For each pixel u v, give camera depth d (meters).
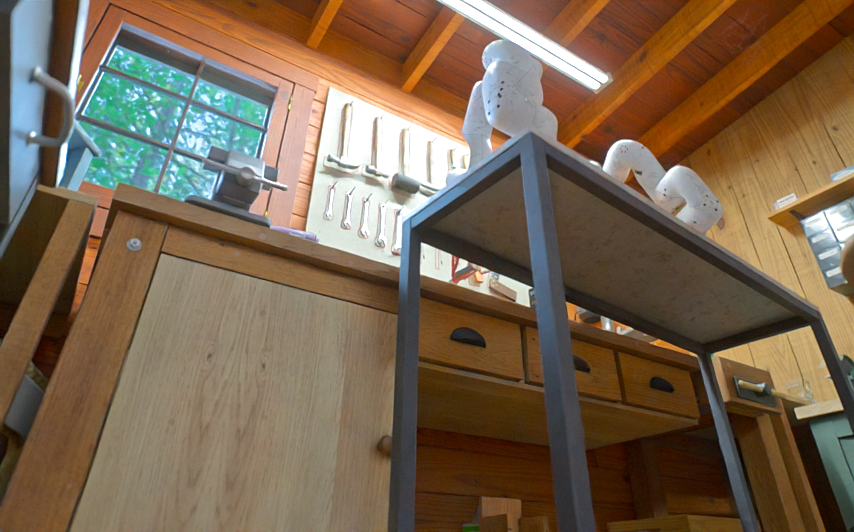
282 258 1.133
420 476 1.699
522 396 1.410
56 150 0.810
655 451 2.188
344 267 1.176
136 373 0.884
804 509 1.733
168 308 0.959
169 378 0.907
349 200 2.012
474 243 1.198
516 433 1.763
